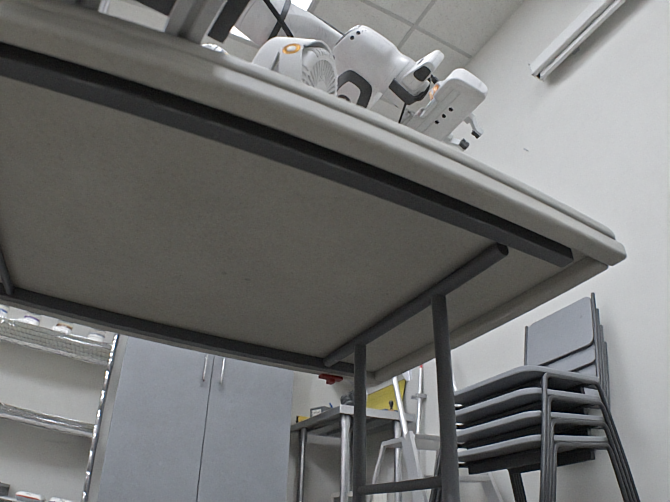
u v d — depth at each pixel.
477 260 0.666
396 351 1.048
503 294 0.794
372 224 0.626
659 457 1.219
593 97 1.851
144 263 0.733
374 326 0.895
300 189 0.566
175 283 0.790
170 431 2.068
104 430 2.318
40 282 0.809
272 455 2.243
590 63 1.898
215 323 0.937
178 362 2.245
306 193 0.573
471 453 1.281
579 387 1.314
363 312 0.868
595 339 1.459
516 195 0.547
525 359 1.746
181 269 0.746
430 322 0.903
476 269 0.671
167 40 0.390
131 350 2.157
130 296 0.843
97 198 0.585
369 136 0.463
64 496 2.056
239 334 0.984
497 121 2.474
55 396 2.269
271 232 0.648
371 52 0.796
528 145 2.196
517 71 2.398
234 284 0.785
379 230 0.637
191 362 2.277
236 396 2.305
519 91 2.348
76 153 0.509
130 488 1.859
